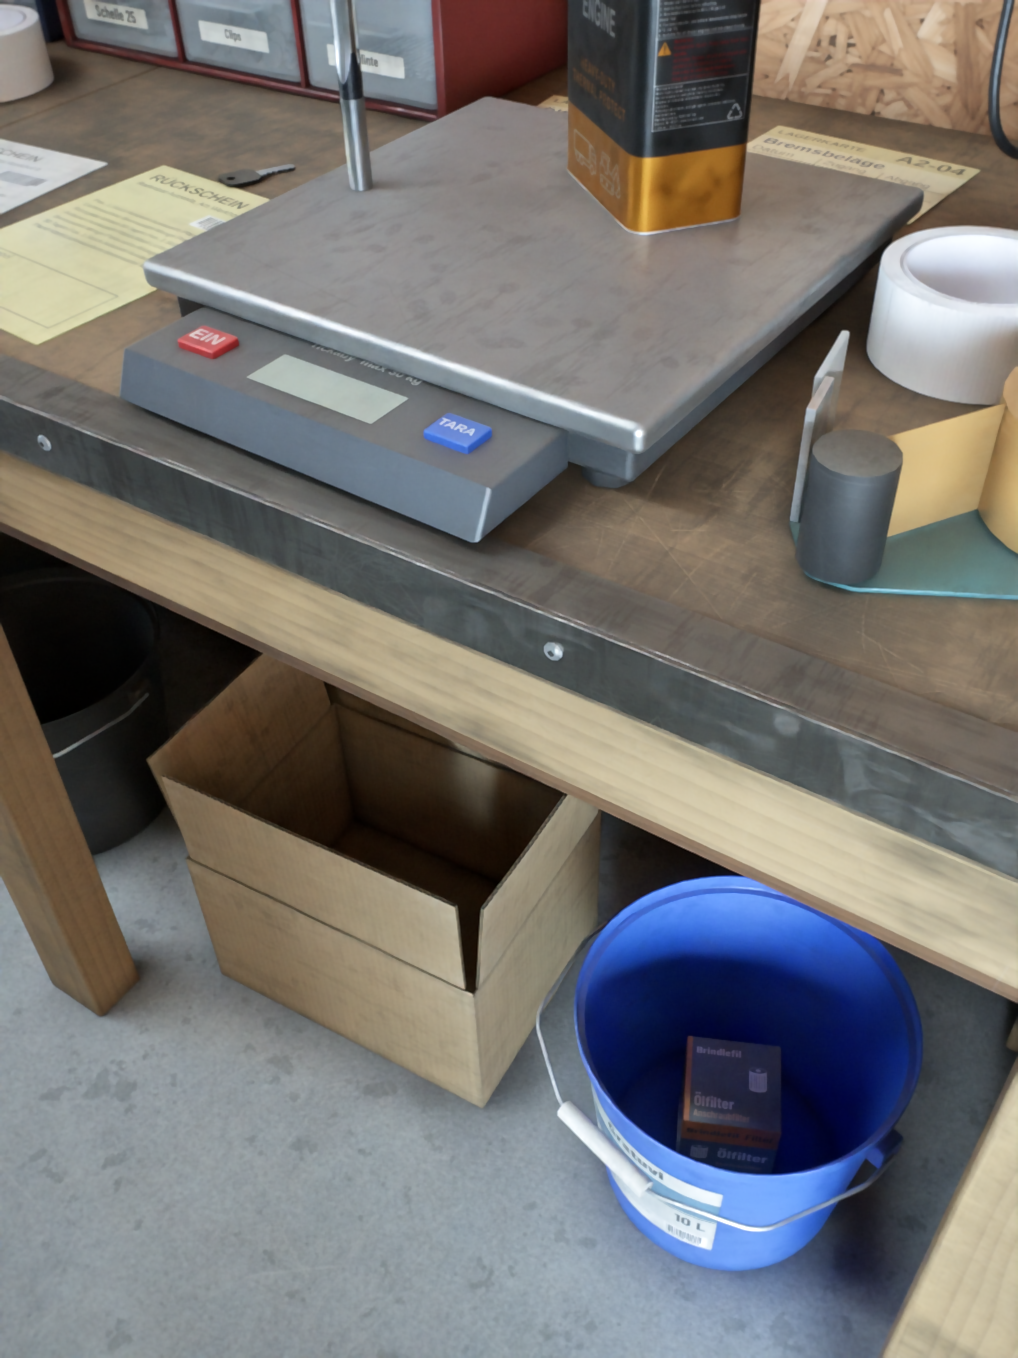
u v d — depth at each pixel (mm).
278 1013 1353
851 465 462
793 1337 1098
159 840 1539
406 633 557
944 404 598
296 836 1104
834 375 621
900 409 596
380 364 574
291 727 1357
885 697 448
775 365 630
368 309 589
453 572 509
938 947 481
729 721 465
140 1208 1198
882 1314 1110
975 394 593
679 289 596
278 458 560
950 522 524
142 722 1451
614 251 629
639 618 484
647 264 617
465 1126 1252
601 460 540
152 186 826
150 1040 1333
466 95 904
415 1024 1223
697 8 576
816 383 616
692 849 548
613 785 537
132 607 1528
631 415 512
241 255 637
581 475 561
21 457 646
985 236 629
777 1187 980
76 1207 1201
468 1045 1191
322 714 1400
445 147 742
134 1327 1118
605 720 514
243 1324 1118
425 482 519
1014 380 507
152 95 967
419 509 523
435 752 1375
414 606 532
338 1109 1269
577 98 669
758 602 492
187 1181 1217
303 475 565
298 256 634
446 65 873
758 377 622
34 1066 1314
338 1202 1198
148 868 1507
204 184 826
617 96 618
